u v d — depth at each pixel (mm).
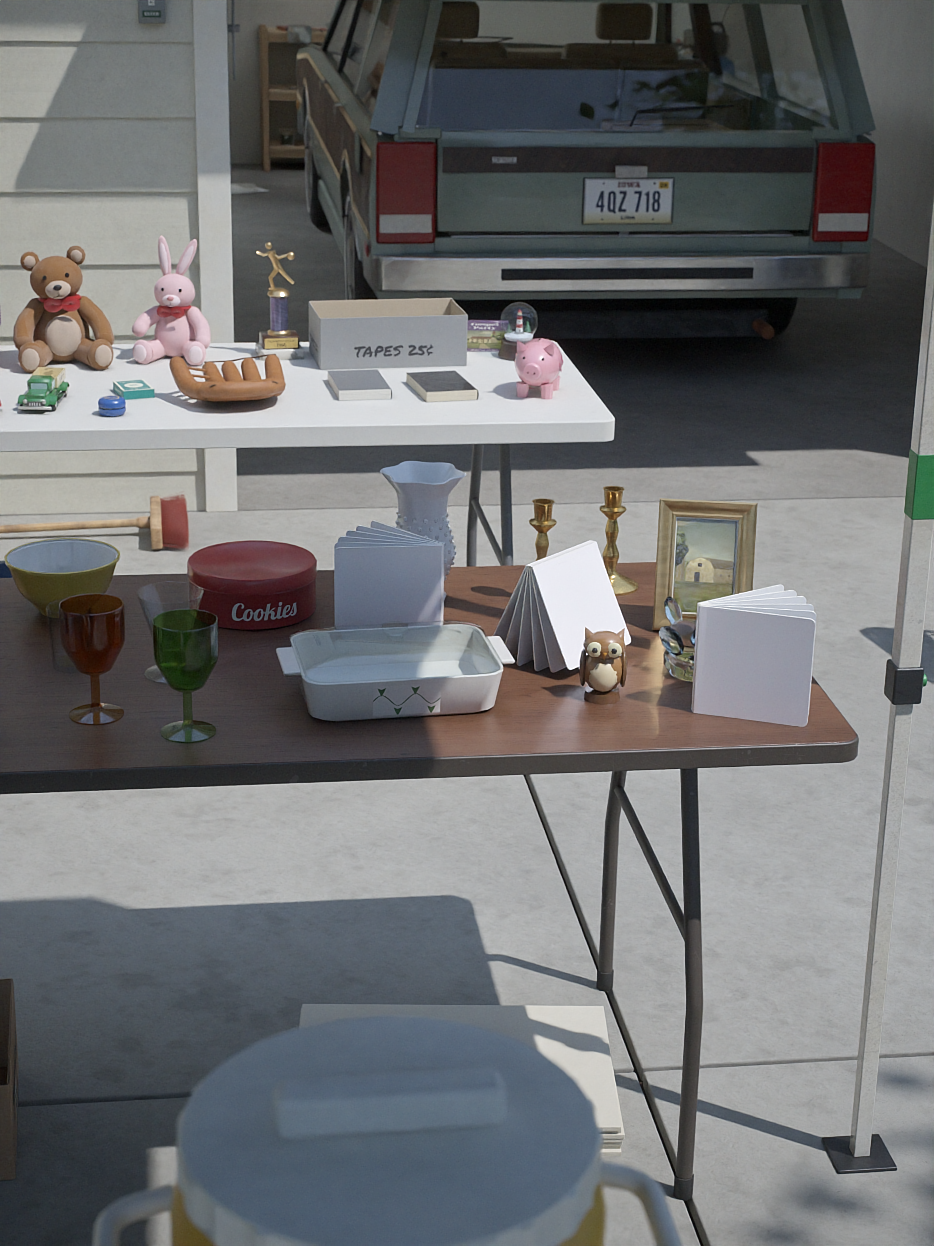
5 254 5876
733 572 3142
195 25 5716
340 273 9672
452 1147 1093
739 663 2821
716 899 3957
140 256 5926
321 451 6829
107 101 5773
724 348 8357
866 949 3787
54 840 4139
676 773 4495
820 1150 3197
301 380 4596
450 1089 1101
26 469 6090
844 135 7311
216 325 6002
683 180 7270
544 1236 1051
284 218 11064
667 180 7257
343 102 8434
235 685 2925
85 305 4674
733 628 2807
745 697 2834
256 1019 3523
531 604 2963
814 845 4181
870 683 5004
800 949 3783
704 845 4172
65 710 2830
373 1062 1168
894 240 10524
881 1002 3084
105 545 3229
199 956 3719
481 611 3227
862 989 3653
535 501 3220
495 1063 1169
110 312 5970
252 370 4479
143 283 5957
